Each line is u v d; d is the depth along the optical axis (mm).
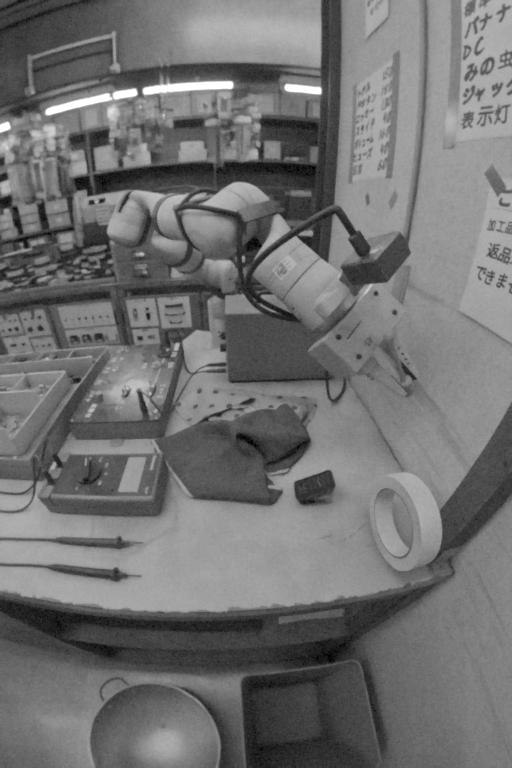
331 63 426
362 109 405
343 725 445
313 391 598
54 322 1649
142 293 1625
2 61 750
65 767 397
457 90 192
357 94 405
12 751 385
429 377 357
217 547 327
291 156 2278
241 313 530
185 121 2011
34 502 363
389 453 450
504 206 194
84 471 352
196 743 512
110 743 460
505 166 178
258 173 2532
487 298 241
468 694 206
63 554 305
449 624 276
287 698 638
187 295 1640
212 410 518
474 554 259
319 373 619
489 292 237
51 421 438
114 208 506
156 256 600
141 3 718
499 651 188
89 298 1607
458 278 282
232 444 441
